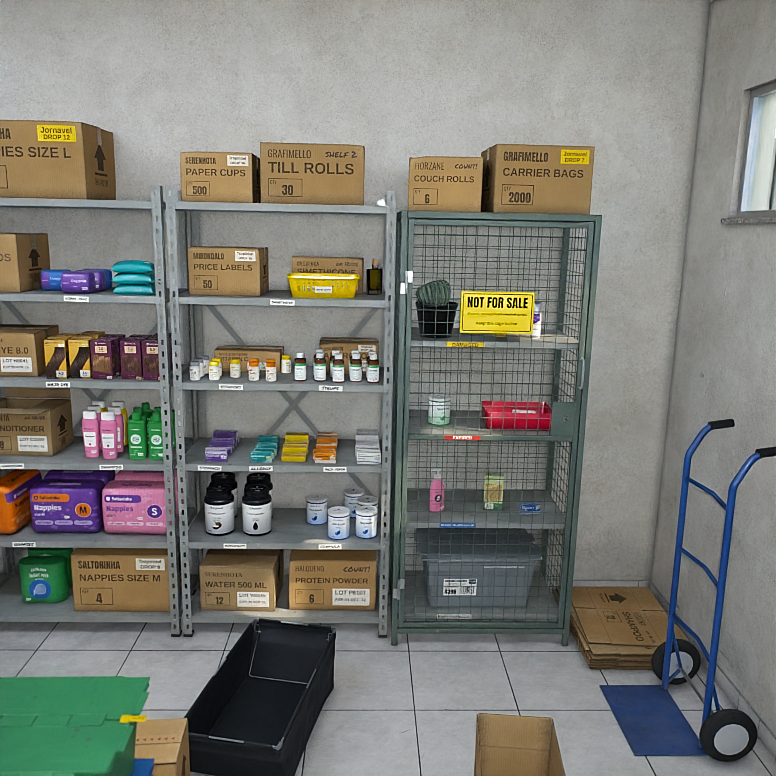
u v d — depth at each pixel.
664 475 3.638
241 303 3.014
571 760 2.595
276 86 3.244
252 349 3.339
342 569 3.340
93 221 3.344
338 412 3.565
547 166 2.945
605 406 3.596
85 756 1.654
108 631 3.352
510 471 3.653
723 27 3.095
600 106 3.299
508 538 3.500
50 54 3.190
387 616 3.532
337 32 3.204
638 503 3.709
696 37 3.249
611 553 3.762
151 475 3.431
